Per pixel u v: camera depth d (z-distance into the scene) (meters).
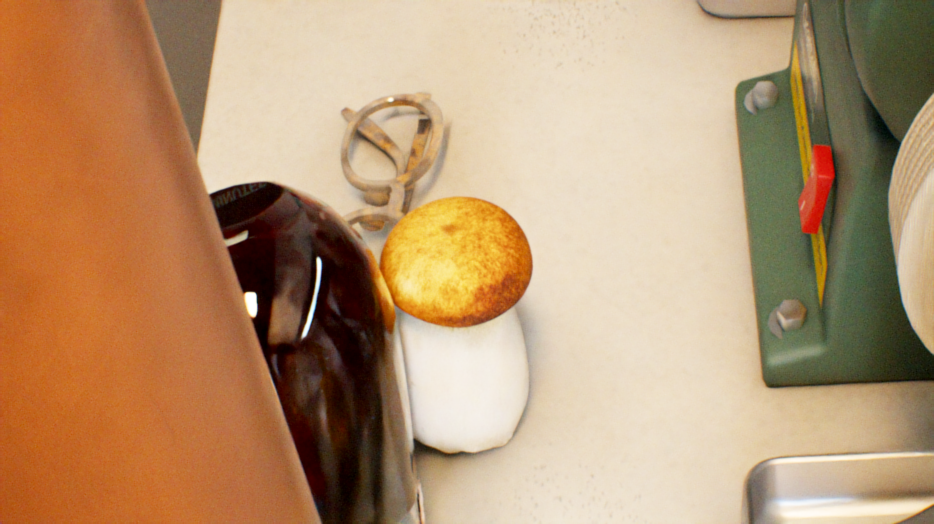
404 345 0.743
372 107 0.881
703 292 0.818
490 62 0.919
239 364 0.155
